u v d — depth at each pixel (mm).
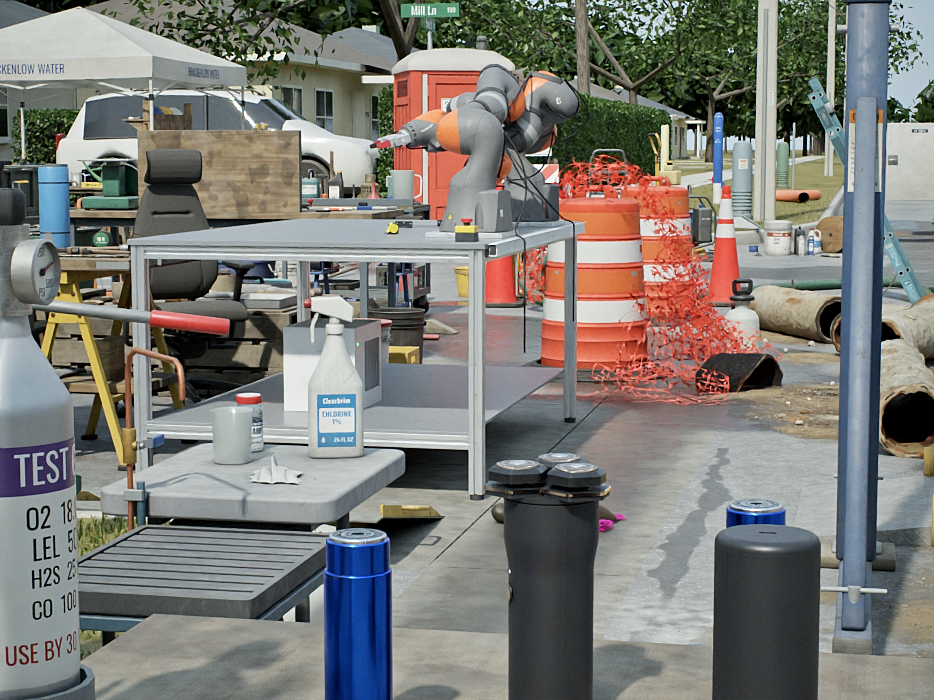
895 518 5741
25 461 959
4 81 23165
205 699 1168
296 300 9052
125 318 3234
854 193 4363
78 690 987
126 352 8910
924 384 7097
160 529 2891
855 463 4086
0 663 966
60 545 979
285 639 1310
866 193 4355
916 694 1177
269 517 2888
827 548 5357
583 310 9548
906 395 8635
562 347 9617
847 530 4027
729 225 13884
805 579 881
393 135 7172
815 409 8437
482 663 1248
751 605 880
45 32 21167
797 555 877
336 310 3233
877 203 4500
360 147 25391
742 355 9084
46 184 7400
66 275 6784
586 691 1106
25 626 967
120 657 1264
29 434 959
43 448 965
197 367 8916
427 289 13171
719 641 897
